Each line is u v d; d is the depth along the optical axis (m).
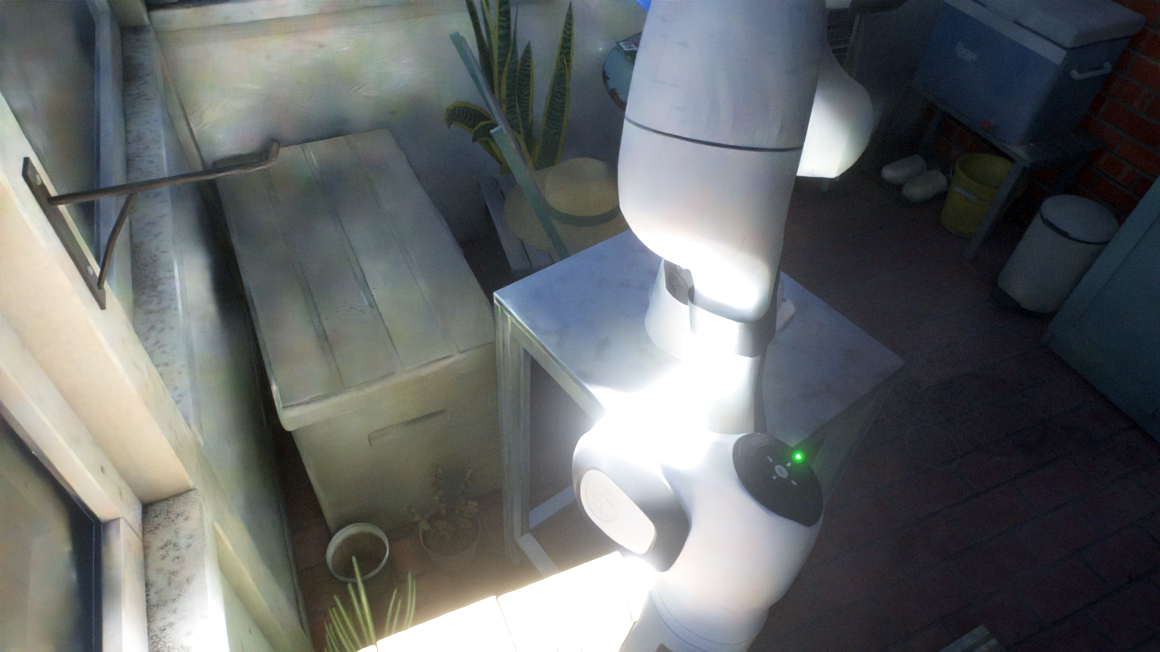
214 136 1.836
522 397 1.204
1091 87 2.171
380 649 0.719
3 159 0.513
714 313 0.562
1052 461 1.920
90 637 0.662
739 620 0.508
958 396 2.055
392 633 1.278
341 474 1.451
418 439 1.487
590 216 1.709
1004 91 2.190
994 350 2.187
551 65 2.086
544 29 2.001
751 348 0.559
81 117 1.156
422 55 1.912
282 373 1.308
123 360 0.664
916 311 2.290
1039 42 2.054
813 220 2.582
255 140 1.886
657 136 0.412
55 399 0.627
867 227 2.571
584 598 0.766
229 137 1.853
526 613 0.752
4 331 0.566
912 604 1.625
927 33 2.614
